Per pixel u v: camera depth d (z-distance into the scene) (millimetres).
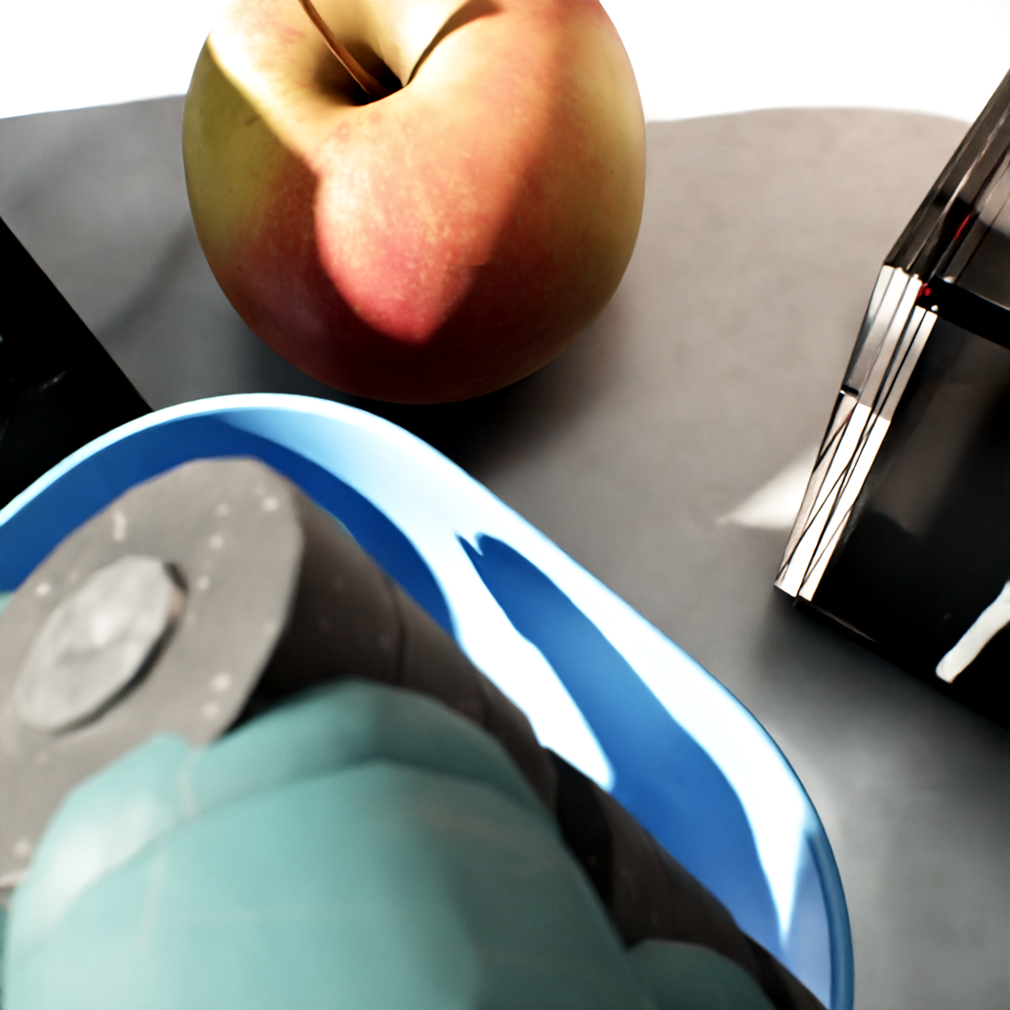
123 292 189
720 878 130
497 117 129
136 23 212
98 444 125
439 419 174
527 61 130
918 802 147
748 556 162
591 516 166
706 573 161
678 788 132
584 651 128
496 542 124
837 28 196
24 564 128
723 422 170
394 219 128
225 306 186
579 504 167
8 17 216
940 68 191
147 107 204
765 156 187
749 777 112
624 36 200
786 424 169
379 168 128
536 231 132
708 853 131
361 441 126
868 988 139
